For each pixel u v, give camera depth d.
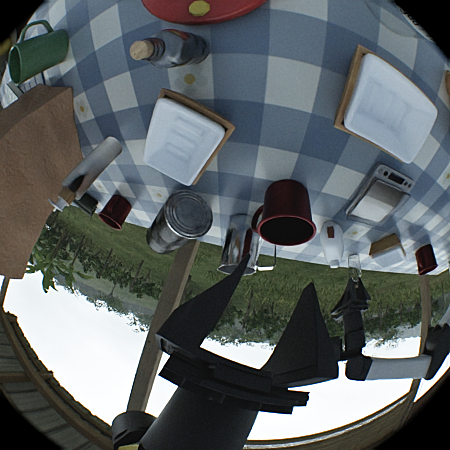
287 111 0.150
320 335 0.068
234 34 0.086
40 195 0.190
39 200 0.192
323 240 0.282
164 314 0.686
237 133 0.195
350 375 0.145
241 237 0.309
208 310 0.072
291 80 0.116
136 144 0.247
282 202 0.207
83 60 0.098
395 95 0.056
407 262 0.299
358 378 0.127
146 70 0.131
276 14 0.053
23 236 0.156
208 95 0.157
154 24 0.074
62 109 0.151
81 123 0.212
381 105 0.076
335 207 0.248
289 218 0.275
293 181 0.227
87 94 0.156
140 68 0.128
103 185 0.394
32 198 0.168
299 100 0.133
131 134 0.229
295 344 0.080
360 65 0.052
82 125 0.216
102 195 0.449
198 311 0.070
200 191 0.317
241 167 0.243
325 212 0.267
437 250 0.180
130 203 0.439
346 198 0.222
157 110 0.141
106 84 0.145
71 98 0.153
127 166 0.302
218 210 0.356
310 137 0.167
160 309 0.700
